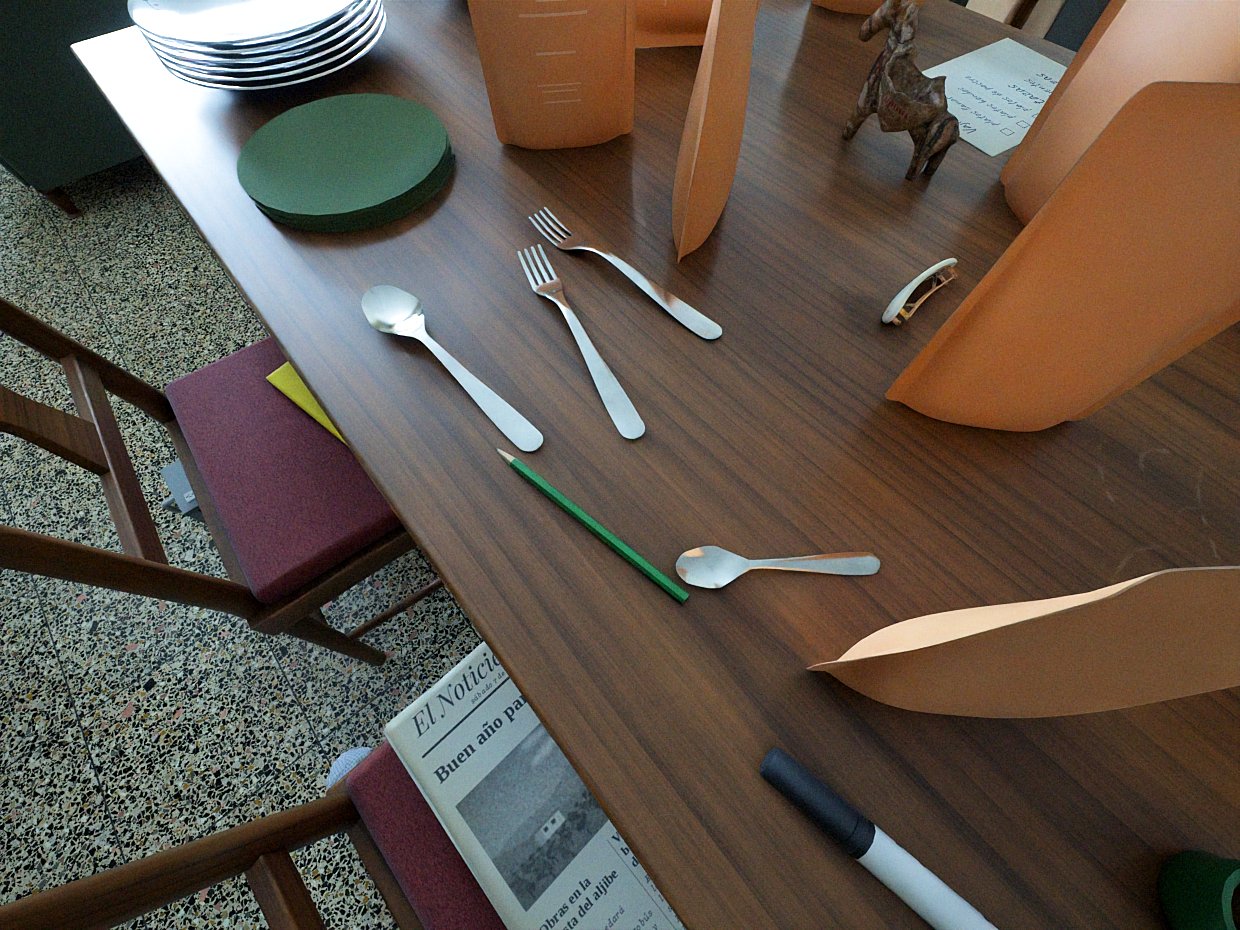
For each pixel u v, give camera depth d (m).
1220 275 0.234
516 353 0.381
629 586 0.300
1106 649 0.146
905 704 0.239
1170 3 0.331
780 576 0.303
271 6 0.539
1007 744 0.263
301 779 0.908
